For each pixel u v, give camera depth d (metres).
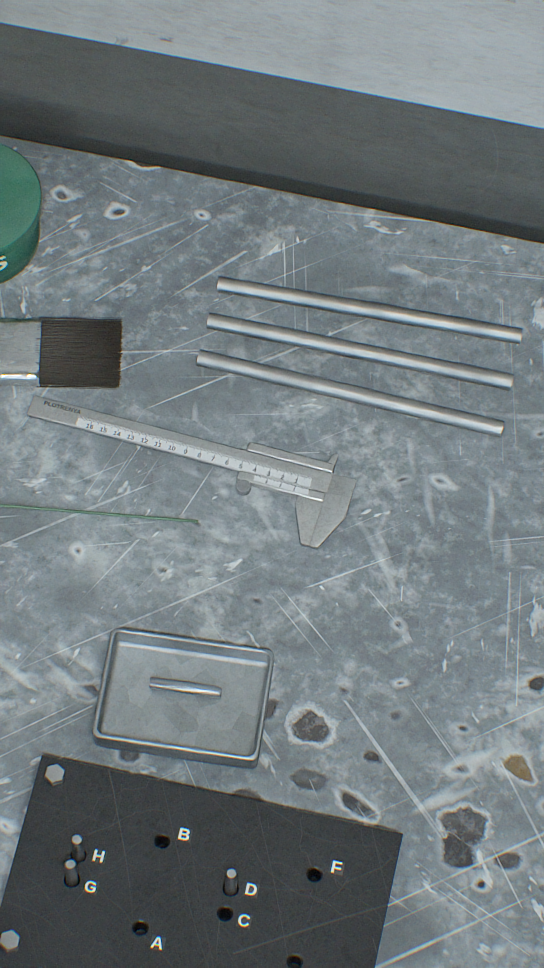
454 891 1.779
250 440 1.927
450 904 1.775
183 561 1.882
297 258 1.997
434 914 1.772
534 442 1.933
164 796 1.780
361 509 1.905
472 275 1.994
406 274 1.993
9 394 1.938
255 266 1.992
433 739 1.828
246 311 1.975
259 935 1.739
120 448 1.921
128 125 2.020
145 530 1.892
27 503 1.899
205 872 1.757
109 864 1.758
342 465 1.920
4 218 1.942
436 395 1.948
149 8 1.887
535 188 1.978
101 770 1.787
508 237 2.010
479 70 1.868
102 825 1.770
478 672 1.851
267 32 1.882
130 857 1.760
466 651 1.858
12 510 1.896
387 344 1.966
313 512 1.894
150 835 1.767
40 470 1.911
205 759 1.807
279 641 1.857
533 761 1.822
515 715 1.837
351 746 1.824
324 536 1.886
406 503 1.908
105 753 1.816
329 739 1.825
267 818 1.775
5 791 1.801
